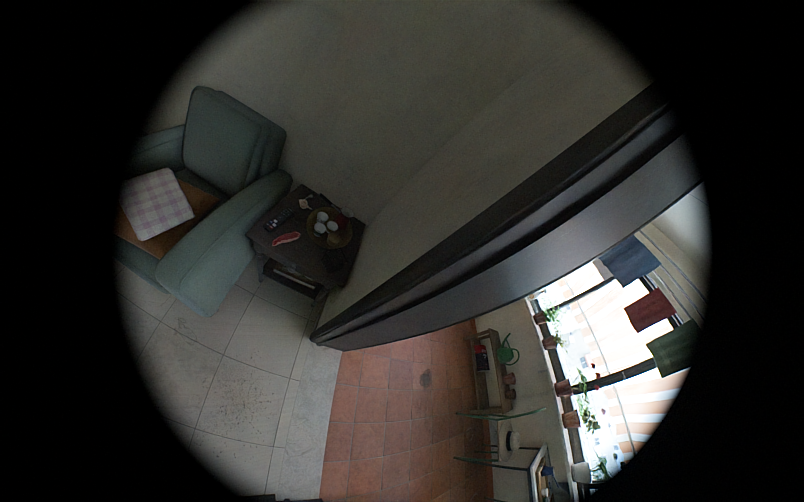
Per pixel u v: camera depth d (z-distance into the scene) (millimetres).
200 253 313
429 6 273
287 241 606
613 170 125
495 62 414
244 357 570
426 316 439
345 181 867
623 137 97
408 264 394
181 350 342
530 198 192
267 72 395
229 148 416
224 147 404
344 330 591
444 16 300
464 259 264
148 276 211
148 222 188
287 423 521
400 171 829
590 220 188
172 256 234
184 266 259
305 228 712
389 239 598
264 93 463
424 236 402
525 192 201
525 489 591
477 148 418
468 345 2021
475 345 1863
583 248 233
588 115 152
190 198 348
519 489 620
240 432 345
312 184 870
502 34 320
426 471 726
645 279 822
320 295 853
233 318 623
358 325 527
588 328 1147
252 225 574
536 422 996
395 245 522
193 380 324
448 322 473
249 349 611
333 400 763
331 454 538
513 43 338
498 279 305
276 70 400
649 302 546
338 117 614
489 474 892
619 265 708
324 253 725
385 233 678
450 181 446
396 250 495
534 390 1218
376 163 796
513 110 359
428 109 599
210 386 371
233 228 443
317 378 785
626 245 692
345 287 772
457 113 602
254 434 382
